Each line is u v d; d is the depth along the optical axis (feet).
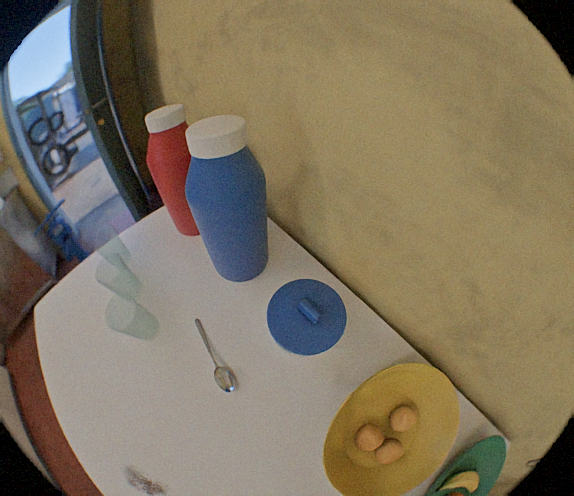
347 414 0.758
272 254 1.377
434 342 0.889
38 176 2.292
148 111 3.427
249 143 1.272
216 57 0.942
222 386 0.859
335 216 1.054
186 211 1.219
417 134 0.511
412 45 0.318
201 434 0.695
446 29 0.197
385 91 0.497
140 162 4.427
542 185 0.224
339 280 1.350
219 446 0.666
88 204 5.091
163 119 0.779
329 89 0.642
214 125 0.612
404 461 0.544
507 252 0.414
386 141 0.615
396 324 1.098
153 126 0.791
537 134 0.172
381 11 0.283
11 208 1.412
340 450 0.644
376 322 1.118
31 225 2.225
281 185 1.273
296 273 1.300
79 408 0.552
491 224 0.439
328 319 0.826
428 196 0.601
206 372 0.911
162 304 1.113
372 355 0.999
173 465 0.533
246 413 0.799
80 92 1.047
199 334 1.033
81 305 1.003
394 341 1.043
